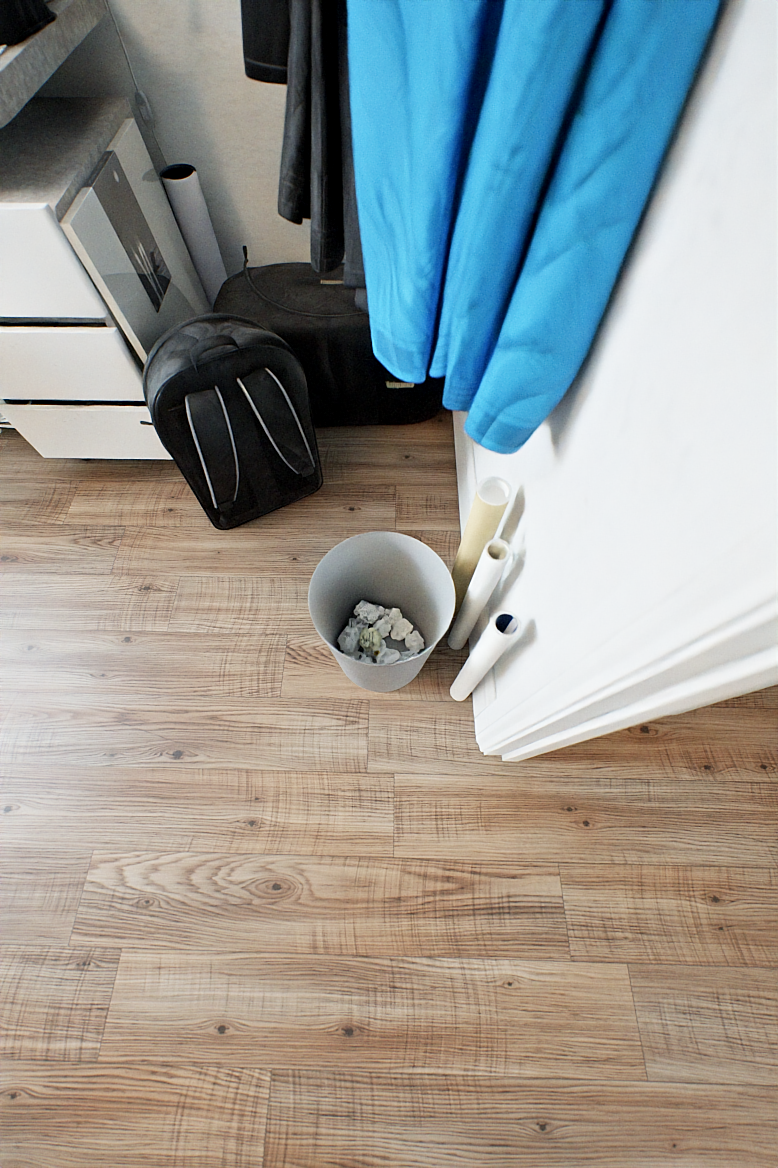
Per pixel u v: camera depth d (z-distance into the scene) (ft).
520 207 1.190
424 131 1.322
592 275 1.264
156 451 3.878
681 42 0.934
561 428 1.812
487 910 2.691
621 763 3.051
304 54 1.775
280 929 2.655
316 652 3.412
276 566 3.745
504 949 2.607
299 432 3.121
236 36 3.022
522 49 0.956
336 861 2.806
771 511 0.762
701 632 0.960
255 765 3.058
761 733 3.133
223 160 3.610
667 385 1.129
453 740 3.123
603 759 3.063
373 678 2.768
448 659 3.382
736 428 0.903
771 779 3.002
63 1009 2.500
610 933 2.638
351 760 3.069
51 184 2.481
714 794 2.964
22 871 2.791
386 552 2.897
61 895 2.735
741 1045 2.419
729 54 0.940
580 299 1.311
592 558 1.521
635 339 1.280
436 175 1.360
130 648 3.434
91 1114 2.315
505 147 1.080
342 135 1.837
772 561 0.773
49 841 2.863
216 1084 2.363
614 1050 2.413
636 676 1.244
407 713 3.206
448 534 3.877
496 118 1.064
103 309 2.784
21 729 3.171
